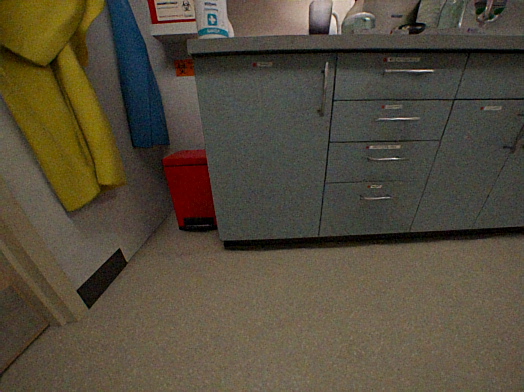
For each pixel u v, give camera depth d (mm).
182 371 529
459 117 705
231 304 726
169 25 933
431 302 692
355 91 665
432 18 735
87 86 609
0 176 472
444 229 933
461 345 556
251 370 529
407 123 713
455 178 814
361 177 806
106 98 848
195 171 1046
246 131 720
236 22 1034
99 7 595
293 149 751
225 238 930
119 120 930
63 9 526
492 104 685
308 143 742
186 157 1029
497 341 558
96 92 794
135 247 1021
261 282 819
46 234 586
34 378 512
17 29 465
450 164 786
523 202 874
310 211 873
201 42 574
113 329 641
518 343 549
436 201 863
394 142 744
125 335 623
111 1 816
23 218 519
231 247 1042
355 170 792
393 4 777
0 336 517
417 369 510
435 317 640
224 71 634
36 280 571
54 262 596
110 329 641
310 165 780
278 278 836
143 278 852
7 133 496
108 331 635
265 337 611
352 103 682
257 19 1030
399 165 785
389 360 534
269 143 740
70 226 667
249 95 667
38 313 616
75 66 574
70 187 610
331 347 575
